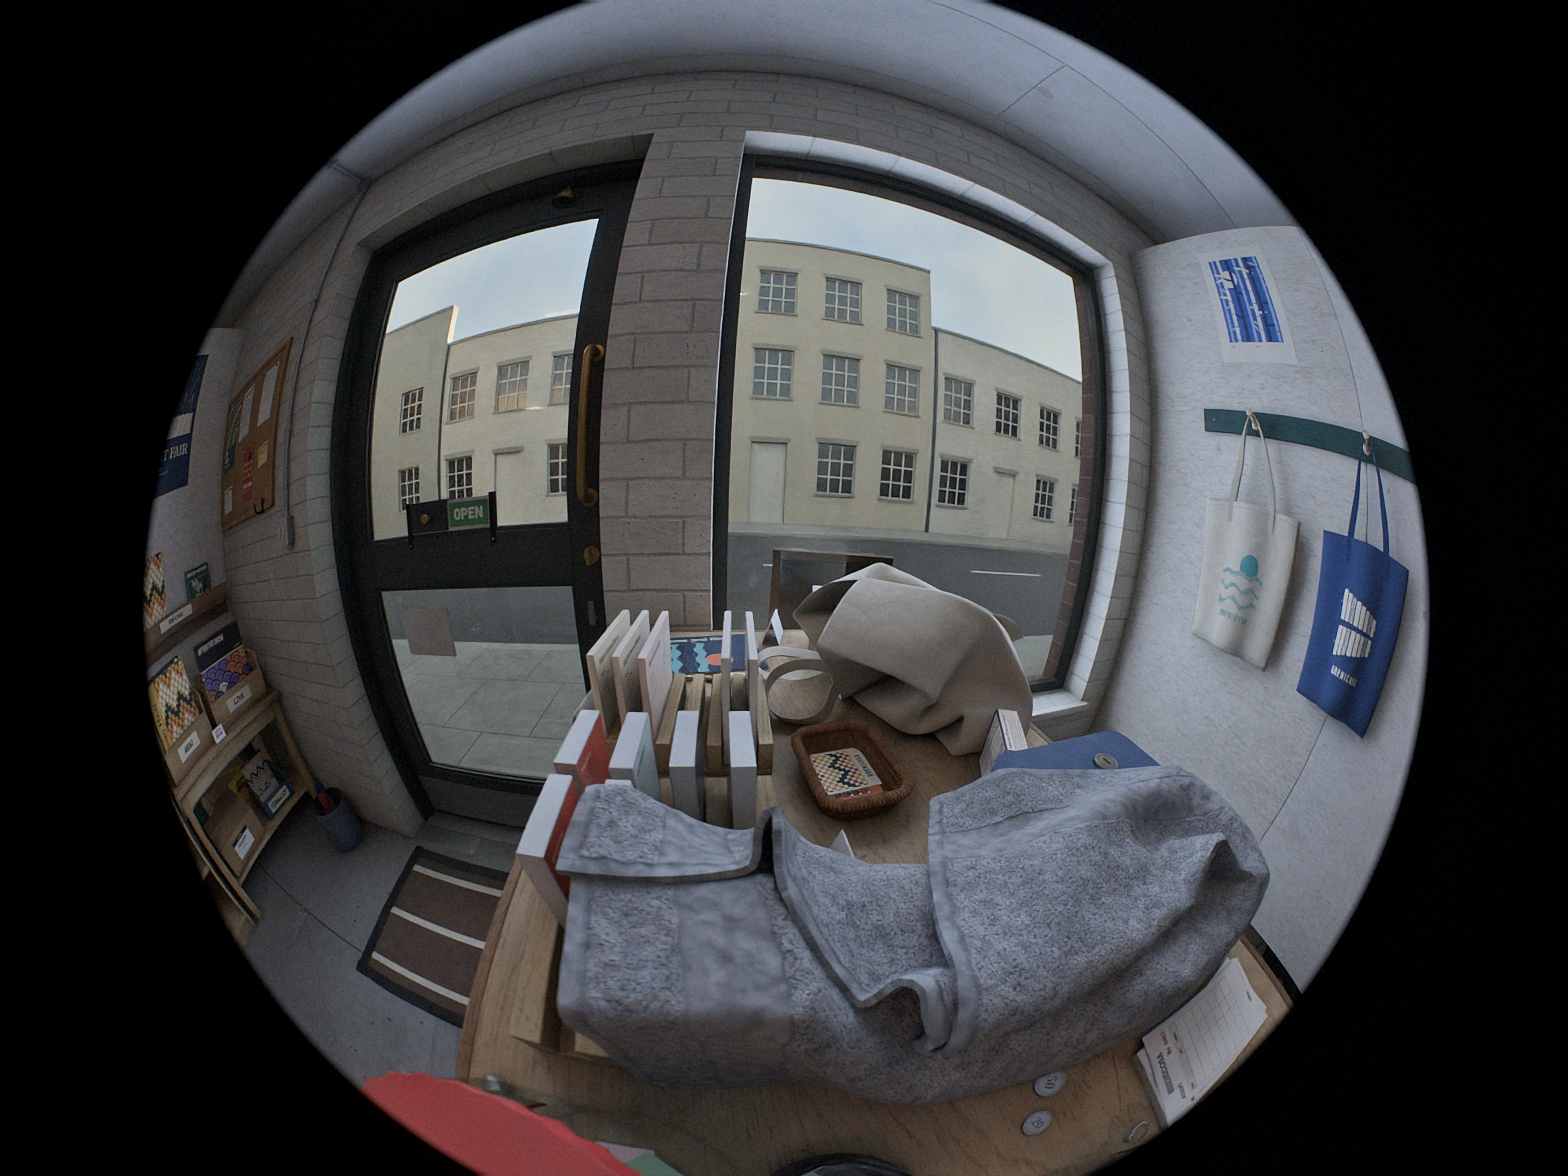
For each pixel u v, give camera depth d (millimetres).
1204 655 721
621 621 446
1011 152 484
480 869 910
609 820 177
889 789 366
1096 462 972
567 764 225
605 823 174
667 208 522
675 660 626
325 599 639
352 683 754
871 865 208
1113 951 95
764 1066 102
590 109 315
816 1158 51
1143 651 971
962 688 468
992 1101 73
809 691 580
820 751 430
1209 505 647
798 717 512
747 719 297
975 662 456
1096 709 1152
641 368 647
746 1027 90
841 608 457
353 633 764
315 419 461
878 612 443
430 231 435
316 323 312
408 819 909
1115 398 858
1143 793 186
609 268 676
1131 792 190
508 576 880
